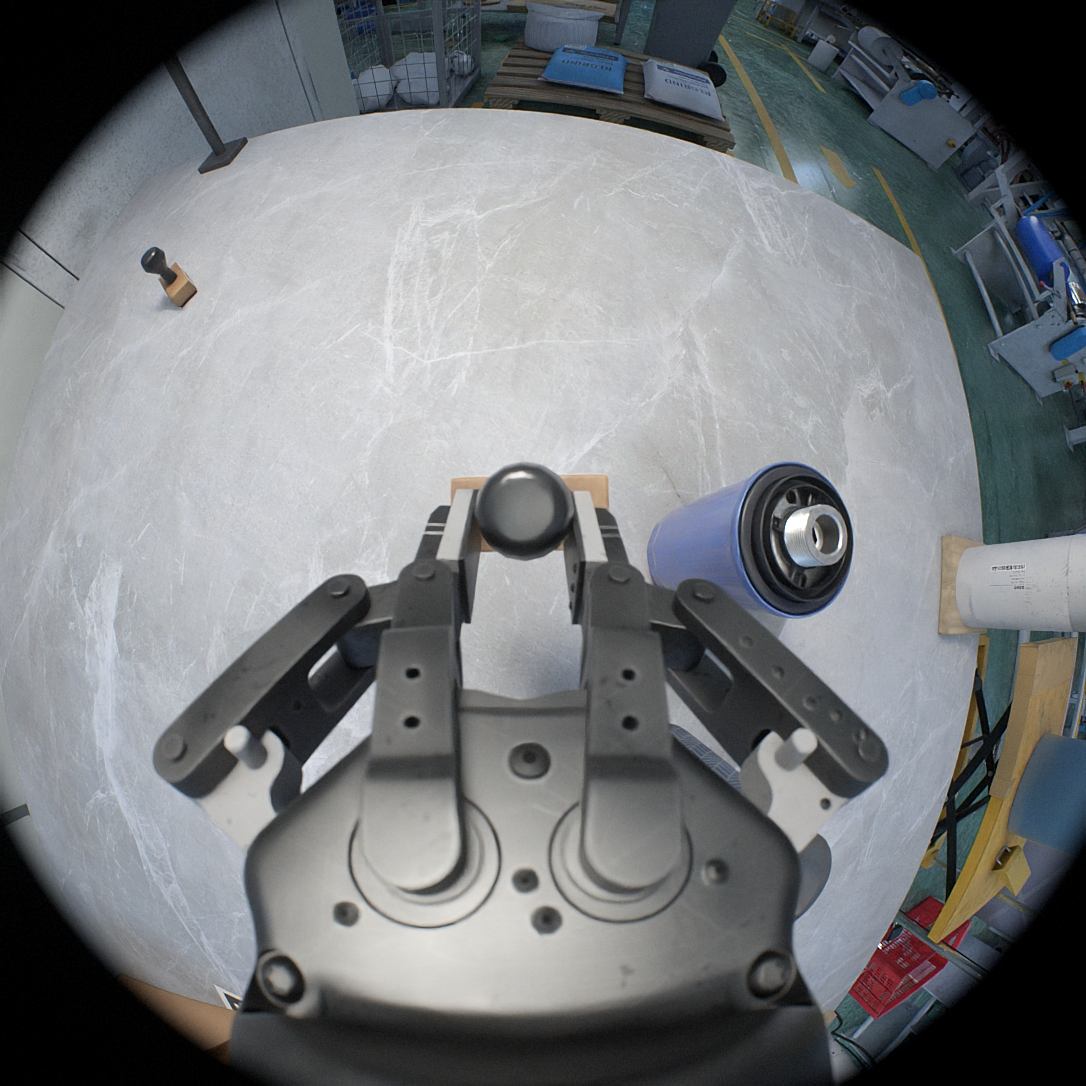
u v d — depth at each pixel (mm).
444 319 291
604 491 148
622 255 313
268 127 544
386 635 67
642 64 1103
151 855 212
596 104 1074
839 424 319
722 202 336
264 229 285
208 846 227
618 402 298
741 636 77
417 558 100
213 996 184
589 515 113
